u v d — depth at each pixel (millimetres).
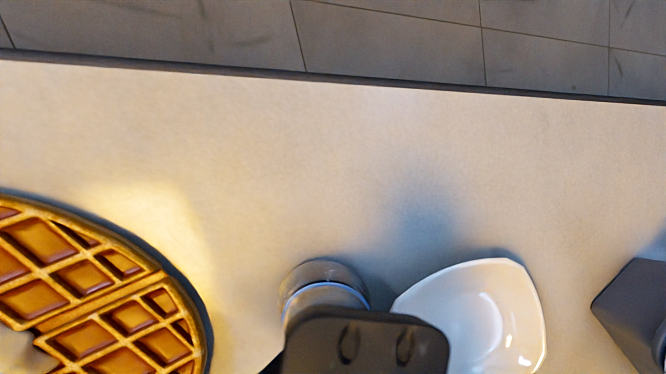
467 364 362
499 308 362
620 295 404
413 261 316
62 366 219
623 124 380
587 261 409
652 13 1190
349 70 849
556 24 1050
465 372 362
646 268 409
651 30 1206
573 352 438
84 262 213
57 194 208
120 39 672
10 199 192
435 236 319
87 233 207
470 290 341
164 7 687
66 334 218
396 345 123
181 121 224
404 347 126
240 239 254
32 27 623
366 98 266
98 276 218
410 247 311
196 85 223
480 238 340
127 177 220
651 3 1178
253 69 234
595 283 424
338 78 256
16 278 200
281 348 286
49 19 629
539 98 329
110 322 223
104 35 662
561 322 416
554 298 401
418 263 318
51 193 207
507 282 345
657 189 429
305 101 250
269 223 259
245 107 236
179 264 242
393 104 275
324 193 270
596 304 418
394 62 887
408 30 883
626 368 494
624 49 1178
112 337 228
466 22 938
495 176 330
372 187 284
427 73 928
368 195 285
